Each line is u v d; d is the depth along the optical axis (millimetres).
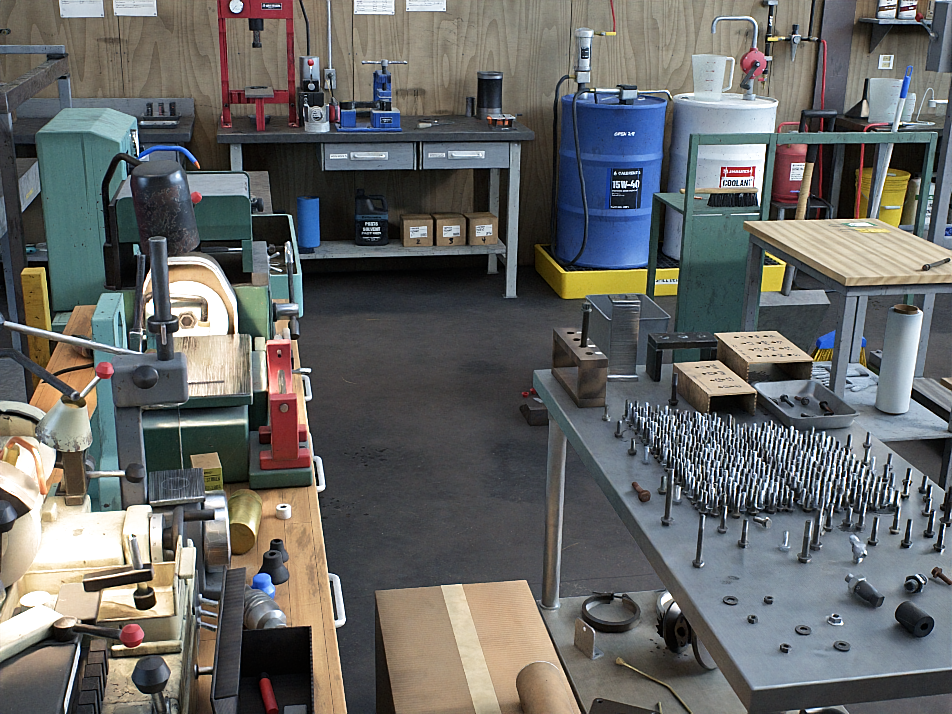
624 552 3617
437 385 4981
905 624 1604
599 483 2118
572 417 2333
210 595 1513
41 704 985
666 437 2148
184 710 1145
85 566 1256
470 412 4695
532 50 6478
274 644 1346
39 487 1144
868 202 6540
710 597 1686
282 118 6234
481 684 2278
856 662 1536
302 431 1933
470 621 2492
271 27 6181
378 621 2521
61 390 1088
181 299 2026
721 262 4642
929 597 1697
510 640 2427
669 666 2521
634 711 2234
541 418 4567
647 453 2120
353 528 3733
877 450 2205
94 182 3100
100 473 1408
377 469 4161
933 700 2920
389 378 5051
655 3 6520
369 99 6400
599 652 2560
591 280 6247
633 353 2525
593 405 2385
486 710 2200
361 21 6257
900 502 1994
